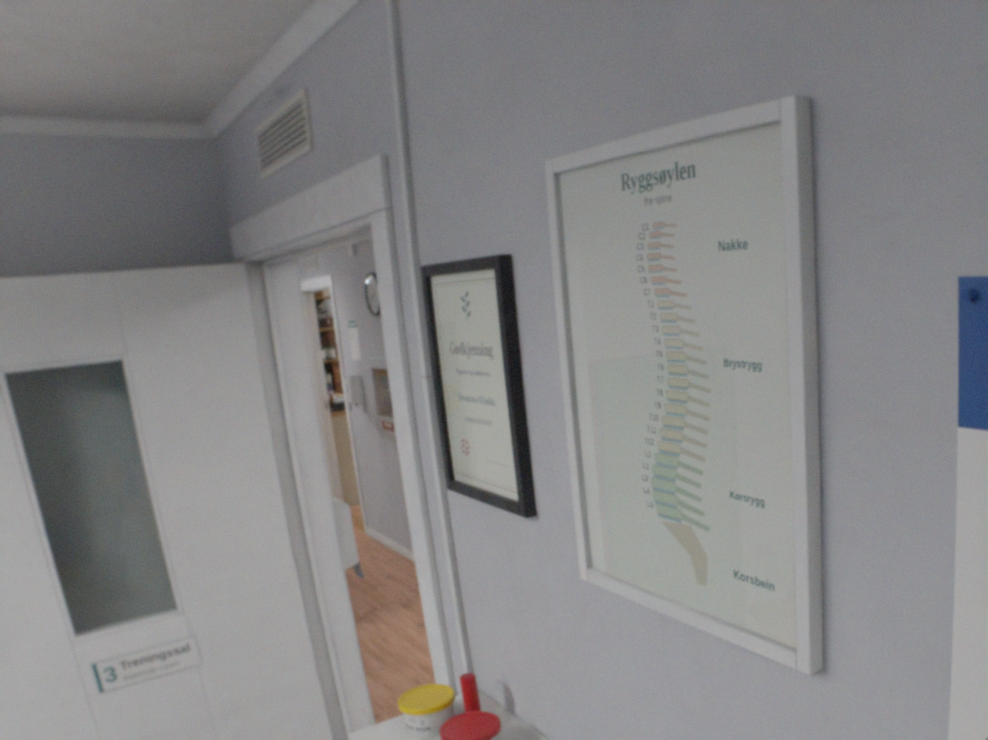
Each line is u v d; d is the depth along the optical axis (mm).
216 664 2053
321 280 6523
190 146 1951
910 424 609
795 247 627
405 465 1346
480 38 929
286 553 2133
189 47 1366
